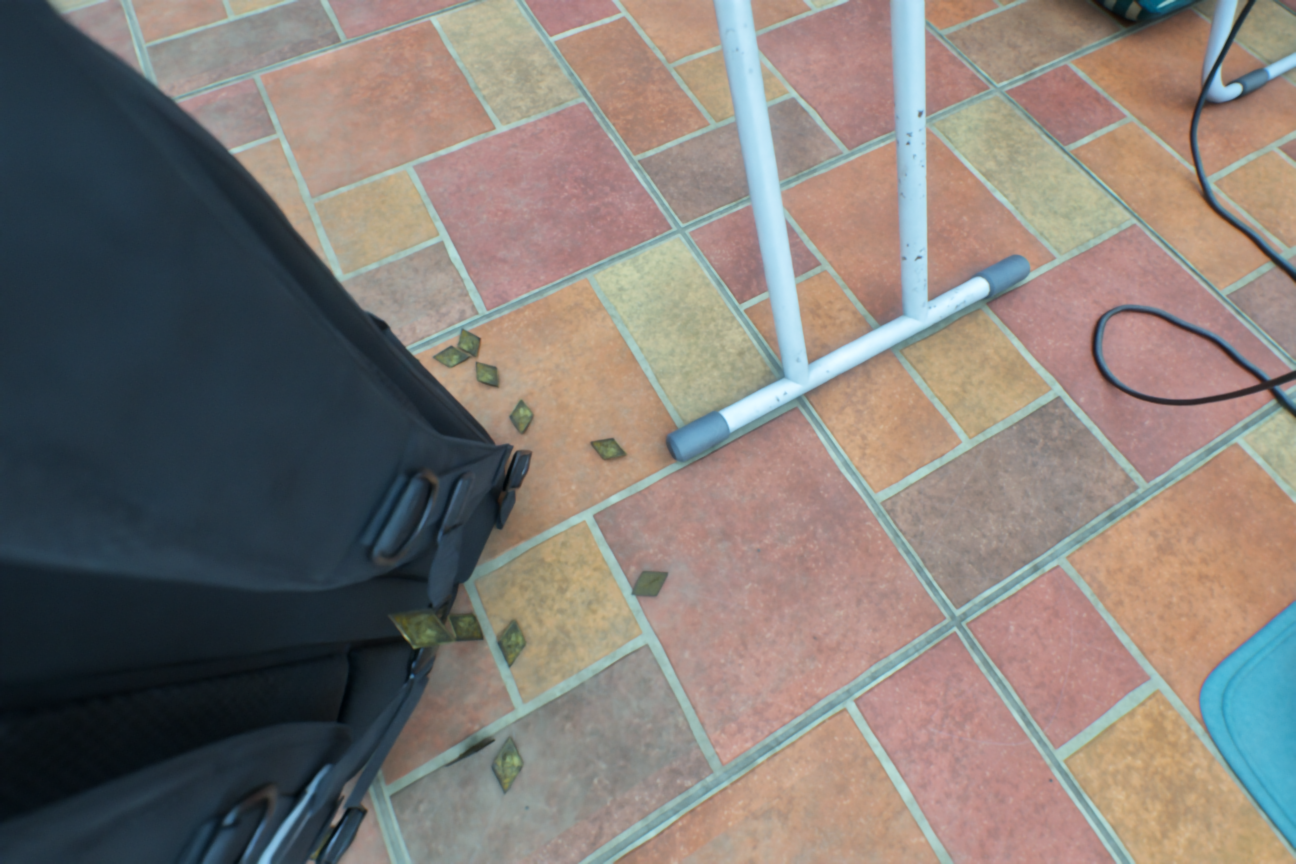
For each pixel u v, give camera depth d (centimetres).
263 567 13.5
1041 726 39.6
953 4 68.4
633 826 37.2
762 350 50.6
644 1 67.8
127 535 9.5
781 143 59.6
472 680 40.2
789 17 67.2
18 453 7.6
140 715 16.4
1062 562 43.9
